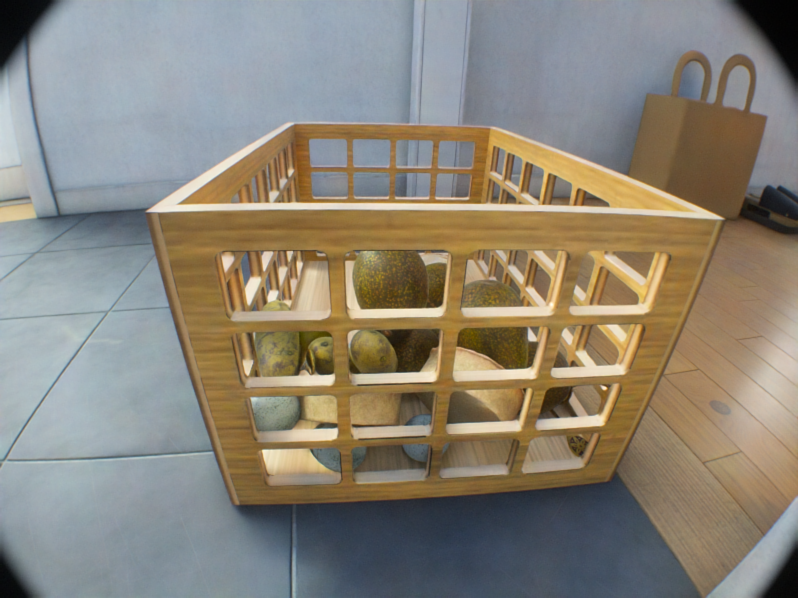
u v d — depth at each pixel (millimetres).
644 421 425
